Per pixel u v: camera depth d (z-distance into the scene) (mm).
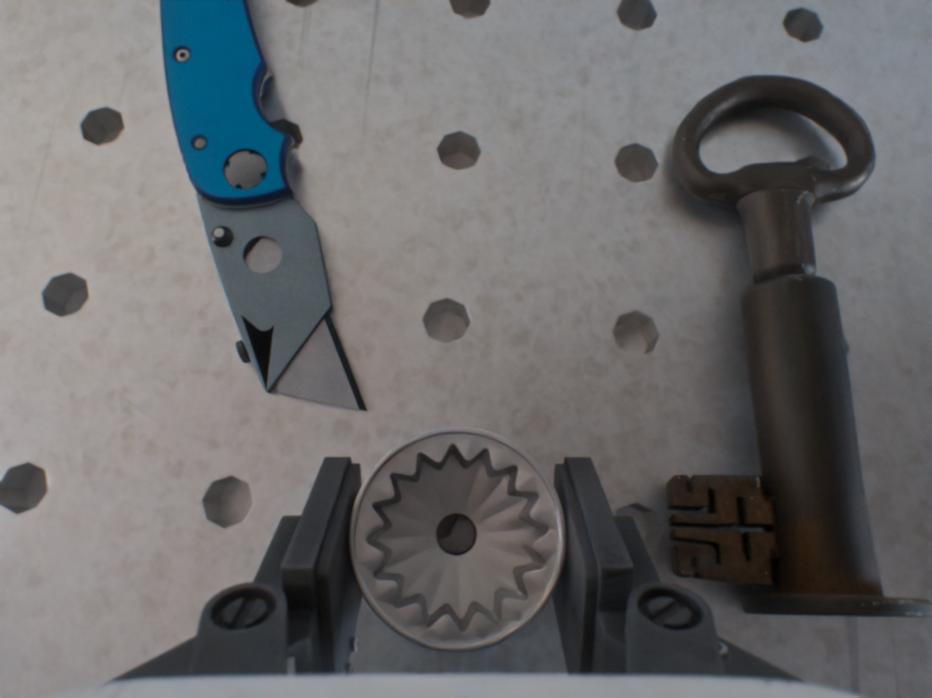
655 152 200
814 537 148
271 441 177
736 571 153
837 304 169
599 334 186
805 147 202
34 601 166
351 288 188
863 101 206
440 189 196
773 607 144
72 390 179
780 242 176
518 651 166
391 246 191
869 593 144
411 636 122
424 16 210
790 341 163
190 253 189
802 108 197
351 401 178
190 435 177
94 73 203
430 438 132
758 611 148
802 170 184
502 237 193
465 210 194
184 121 184
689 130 192
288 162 192
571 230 194
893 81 208
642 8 217
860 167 185
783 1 214
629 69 207
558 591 138
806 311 164
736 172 185
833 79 208
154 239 190
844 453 154
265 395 180
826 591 144
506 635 122
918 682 166
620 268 191
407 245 191
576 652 117
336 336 181
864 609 135
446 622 123
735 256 193
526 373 183
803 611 139
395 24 209
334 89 203
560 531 127
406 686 68
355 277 189
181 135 183
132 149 197
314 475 175
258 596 106
